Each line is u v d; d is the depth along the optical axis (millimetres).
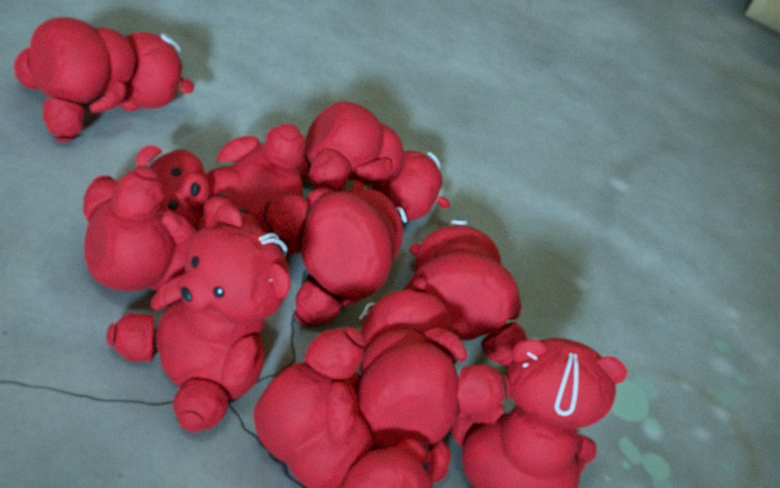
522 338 979
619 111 1562
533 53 1615
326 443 803
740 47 1933
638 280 1238
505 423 873
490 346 978
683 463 1022
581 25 1761
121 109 1153
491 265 969
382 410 833
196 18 1355
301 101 1288
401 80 1412
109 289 942
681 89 1699
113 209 884
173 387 882
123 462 809
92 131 1106
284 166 1014
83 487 781
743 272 1331
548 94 1527
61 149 1067
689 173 1487
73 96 1048
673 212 1387
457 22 1608
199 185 970
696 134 1591
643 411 1059
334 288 962
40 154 1050
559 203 1309
